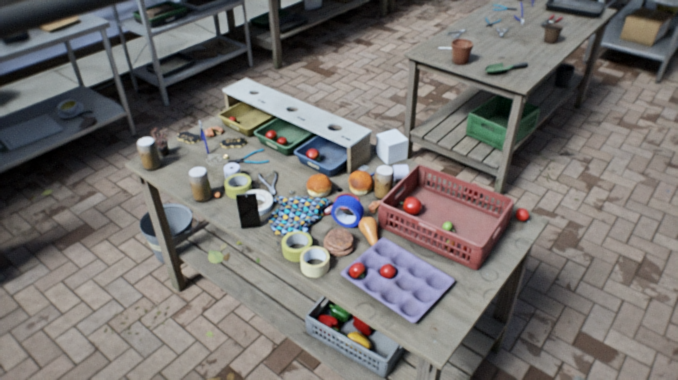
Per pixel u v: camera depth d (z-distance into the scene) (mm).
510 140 3067
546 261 2923
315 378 2359
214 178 2188
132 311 2659
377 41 5364
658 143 3859
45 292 2760
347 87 4570
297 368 2399
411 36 5466
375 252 1802
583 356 2444
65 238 3081
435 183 2063
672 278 2822
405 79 4688
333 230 1865
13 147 3398
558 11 3764
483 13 3760
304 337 2248
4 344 2506
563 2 3909
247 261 2603
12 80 3752
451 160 3696
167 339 2526
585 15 3685
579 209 3275
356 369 2126
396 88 4556
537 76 2967
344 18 5878
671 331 2553
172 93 4493
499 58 3159
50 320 2616
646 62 4952
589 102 4346
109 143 3882
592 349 2474
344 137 2160
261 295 2431
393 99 4397
